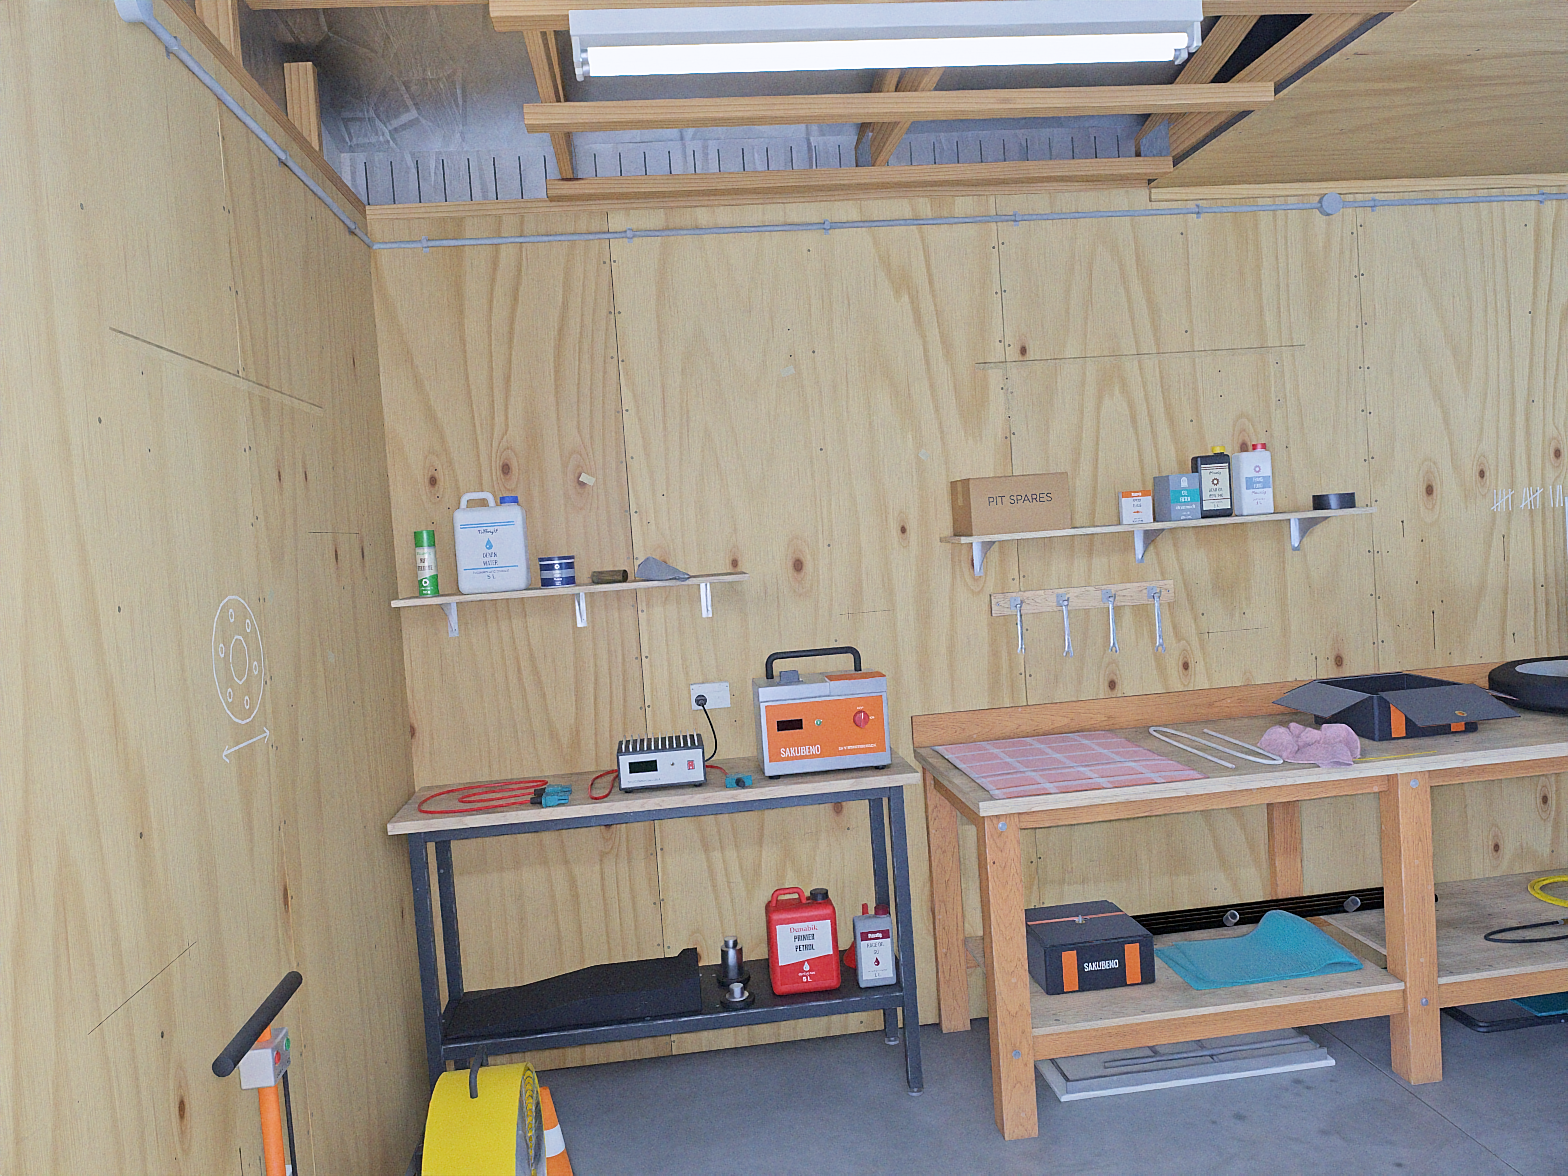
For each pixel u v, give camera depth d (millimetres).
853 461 3594
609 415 3505
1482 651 3855
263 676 2238
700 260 3520
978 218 3592
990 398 3636
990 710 3642
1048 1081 3258
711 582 3317
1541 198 3806
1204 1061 3294
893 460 3608
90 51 1699
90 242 1657
